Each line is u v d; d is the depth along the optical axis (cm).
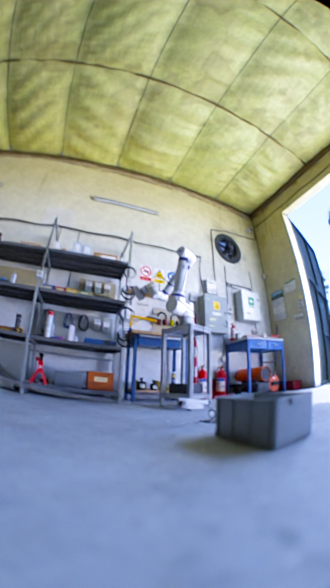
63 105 255.9
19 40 120.9
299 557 9.8
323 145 263.1
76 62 185.8
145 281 340.7
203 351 336.3
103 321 290.2
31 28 106.3
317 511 19.0
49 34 126.5
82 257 263.0
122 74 213.5
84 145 339.8
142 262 349.9
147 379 292.8
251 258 451.6
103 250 333.1
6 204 298.6
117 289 320.6
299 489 29.4
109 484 41.8
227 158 351.6
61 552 15.1
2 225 286.4
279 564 10.1
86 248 263.3
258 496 31.8
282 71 162.3
